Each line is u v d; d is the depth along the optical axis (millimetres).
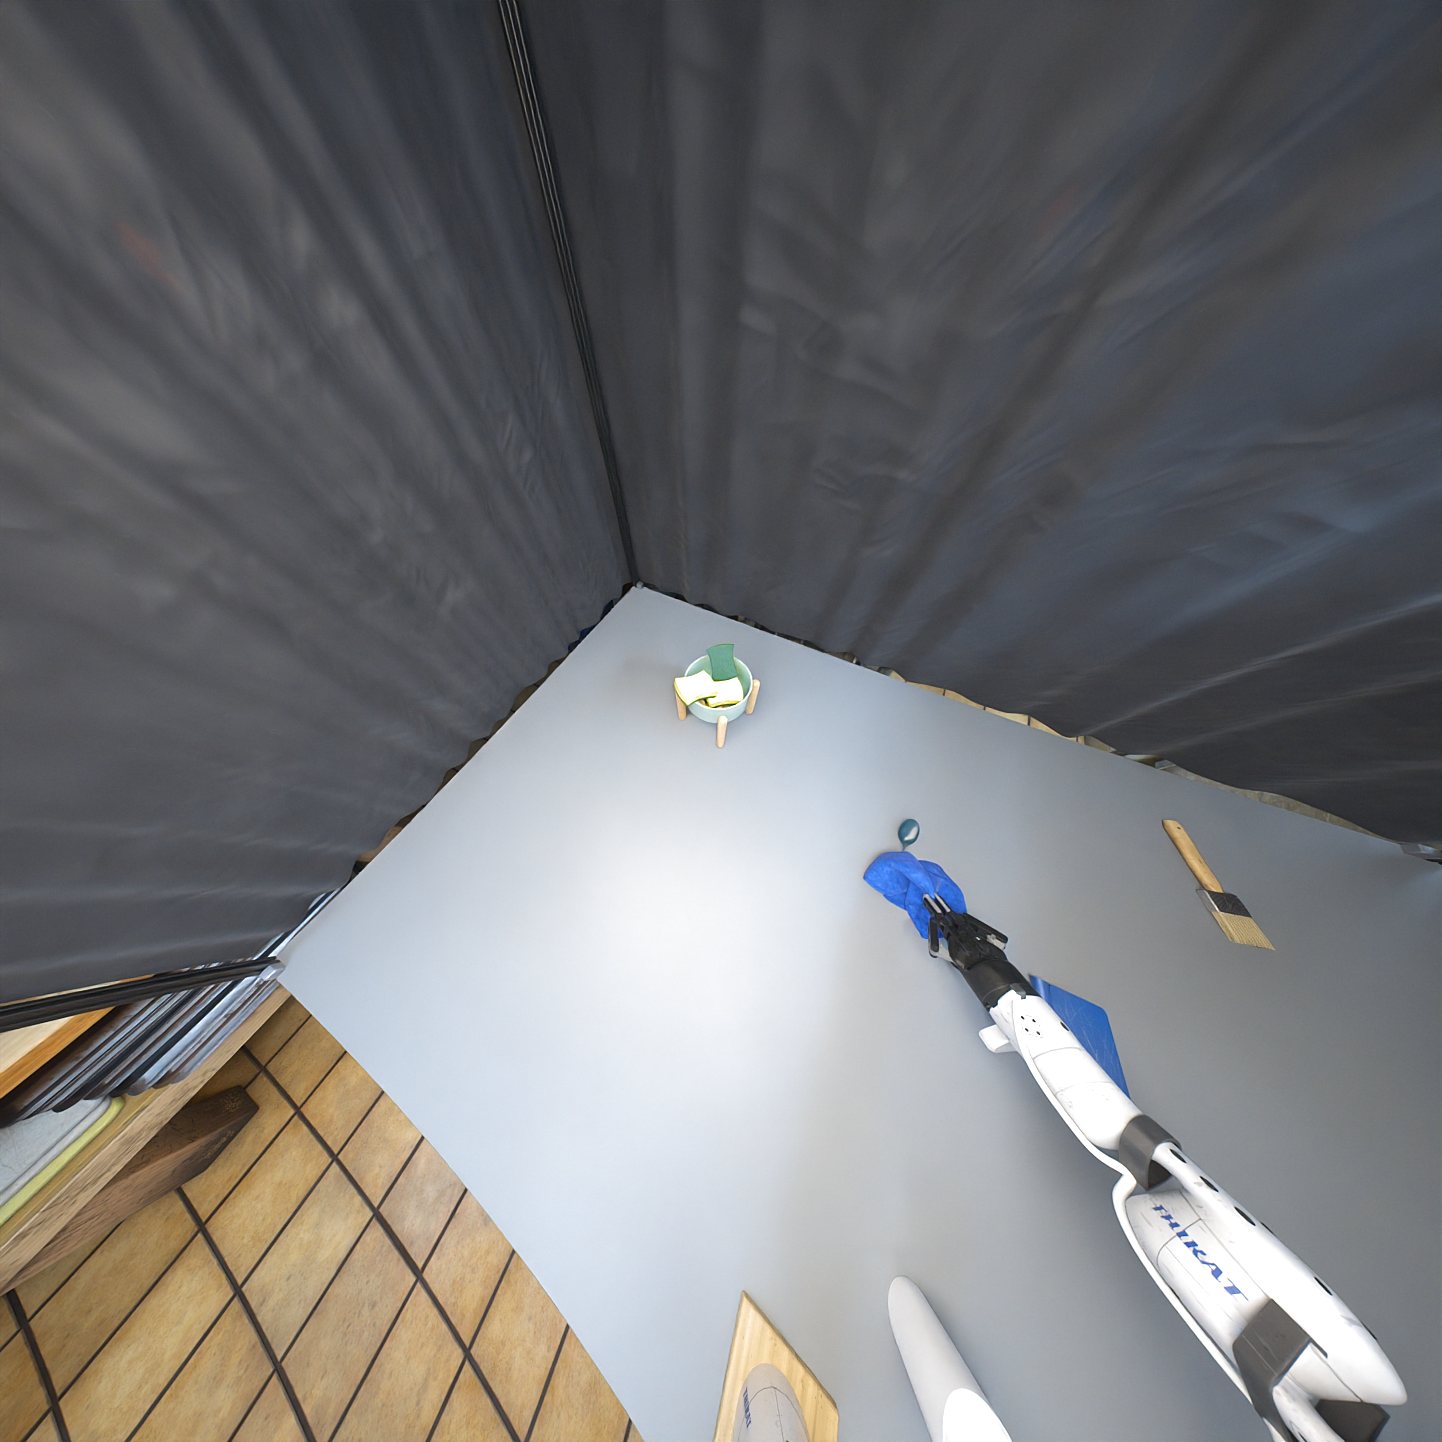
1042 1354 486
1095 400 503
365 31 432
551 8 506
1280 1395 321
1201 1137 569
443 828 814
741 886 734
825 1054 603
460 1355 943
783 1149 553
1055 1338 490
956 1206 530
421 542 630
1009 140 415
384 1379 939
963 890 724
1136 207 415
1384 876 742
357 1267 1009
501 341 618
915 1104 575
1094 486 551
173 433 404
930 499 666
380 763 717
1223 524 536
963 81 406
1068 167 409
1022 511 619
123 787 479
